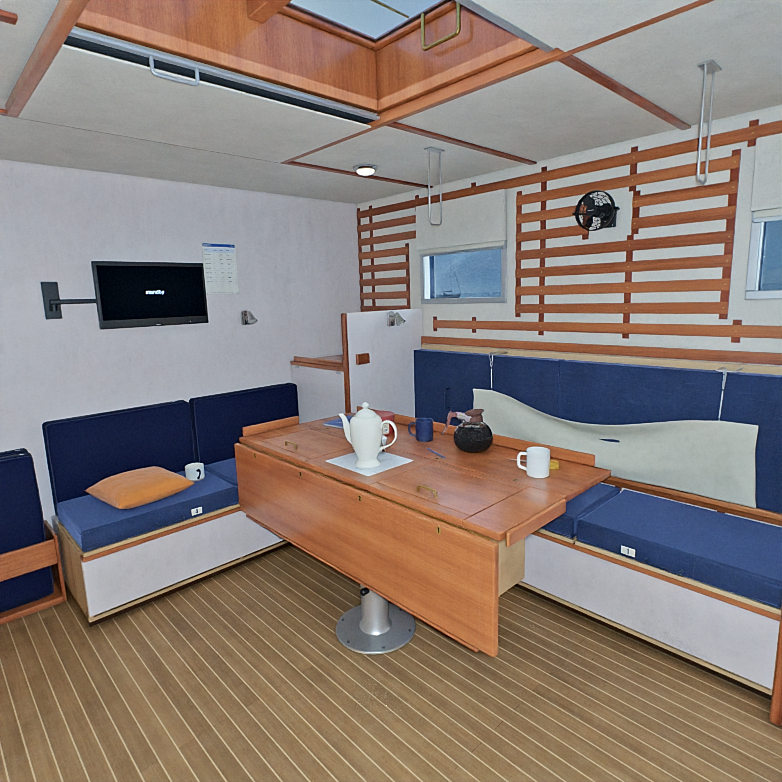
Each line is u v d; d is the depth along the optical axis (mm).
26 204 2391
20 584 2362
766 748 1563
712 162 2104
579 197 2530
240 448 2427
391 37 1702
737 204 2069
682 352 2270
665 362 2303
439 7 1548
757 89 1769
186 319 2845
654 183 2278
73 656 2073
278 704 1794
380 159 2521
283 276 3362
